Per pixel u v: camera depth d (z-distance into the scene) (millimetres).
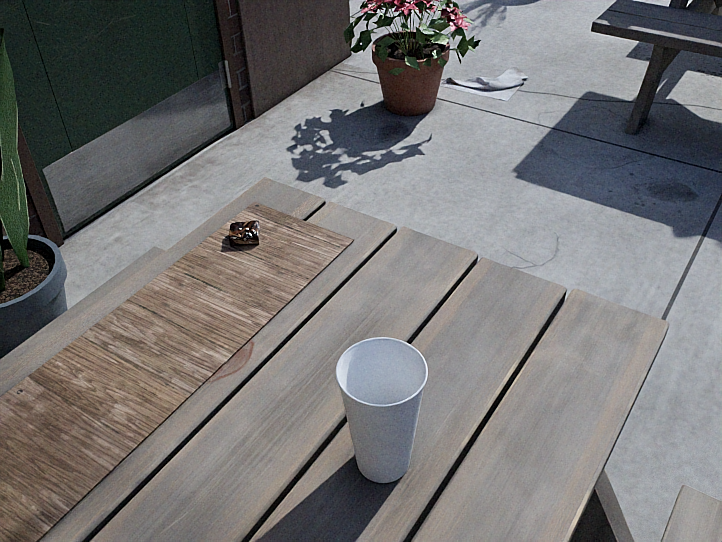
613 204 2506
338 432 891
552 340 993
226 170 2762
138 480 846
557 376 943
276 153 2845
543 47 3518
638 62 3354
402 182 2657
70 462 863
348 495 820
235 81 2889
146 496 828
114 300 1088
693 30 2557
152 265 1148
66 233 2449
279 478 840
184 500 822
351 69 3404
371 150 2837
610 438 867
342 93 3219
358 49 2911
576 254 2306
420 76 2886
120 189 2584
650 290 2165
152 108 2581
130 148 2558
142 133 2582
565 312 1034
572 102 3080
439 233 2414
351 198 2589
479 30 3704
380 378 816
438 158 2775
